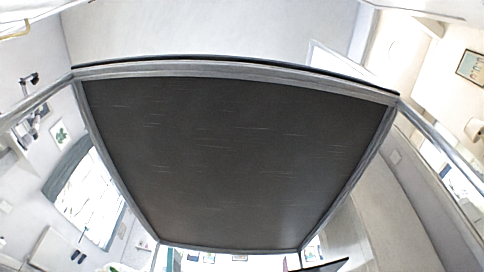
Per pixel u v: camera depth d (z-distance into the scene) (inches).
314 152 25.02
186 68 16.63
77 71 14.96
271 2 59.65
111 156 25.55
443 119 56.05
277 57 73.60
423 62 66.87
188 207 33.94
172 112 20.83
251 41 69.48
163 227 41.14
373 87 18.61
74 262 61.11
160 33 65.05
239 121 21.79
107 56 67.61
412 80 74.60
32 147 44.84
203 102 20.16
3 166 18.79
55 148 60.13
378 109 20.49
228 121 21.78
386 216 31.26
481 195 6.40
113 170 26.92
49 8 7.21
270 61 17.47
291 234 42.57
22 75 36.24
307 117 21.47
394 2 30.44
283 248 49.34
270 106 20.59
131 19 59.28
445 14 18.82
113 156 25.54
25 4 4.34
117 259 110.50
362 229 29.80
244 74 16.97
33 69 41.37
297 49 71.14
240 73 17.10
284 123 22.00
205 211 34.67
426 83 66.58
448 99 52.27
